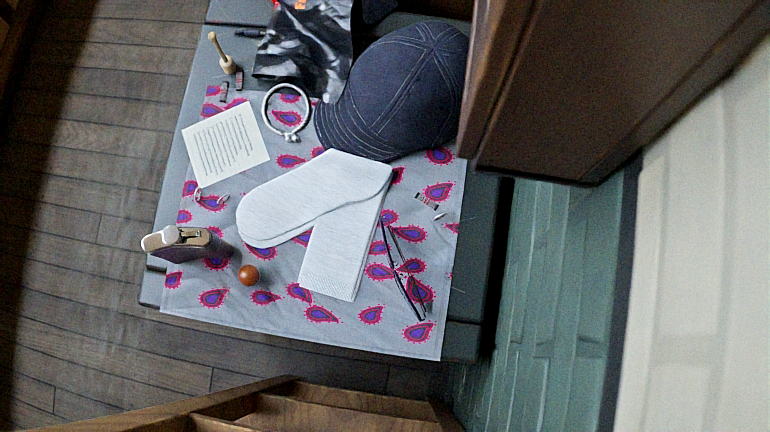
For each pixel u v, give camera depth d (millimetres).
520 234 794
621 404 334
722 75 266
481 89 319
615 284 392
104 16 1758
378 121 827
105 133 1675
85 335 1551
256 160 889
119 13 1759
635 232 363
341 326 840
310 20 873
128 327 1558
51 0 1779
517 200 870
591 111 319
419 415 1391
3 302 1566
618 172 413
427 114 807
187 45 1731
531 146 389
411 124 815
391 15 941
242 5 946
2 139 1643
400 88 782
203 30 938
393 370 1539
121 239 1609
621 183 409
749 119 233
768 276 203
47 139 1673
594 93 297
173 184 884
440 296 849
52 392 1514
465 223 872
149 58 1724
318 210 867
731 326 226
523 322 686
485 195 880
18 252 1599
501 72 295
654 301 319
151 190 1638
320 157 879
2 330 1548
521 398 620
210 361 1542
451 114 828
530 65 281
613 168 404
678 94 279
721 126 262
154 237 751
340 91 879
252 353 1547
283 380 1344
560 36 250
